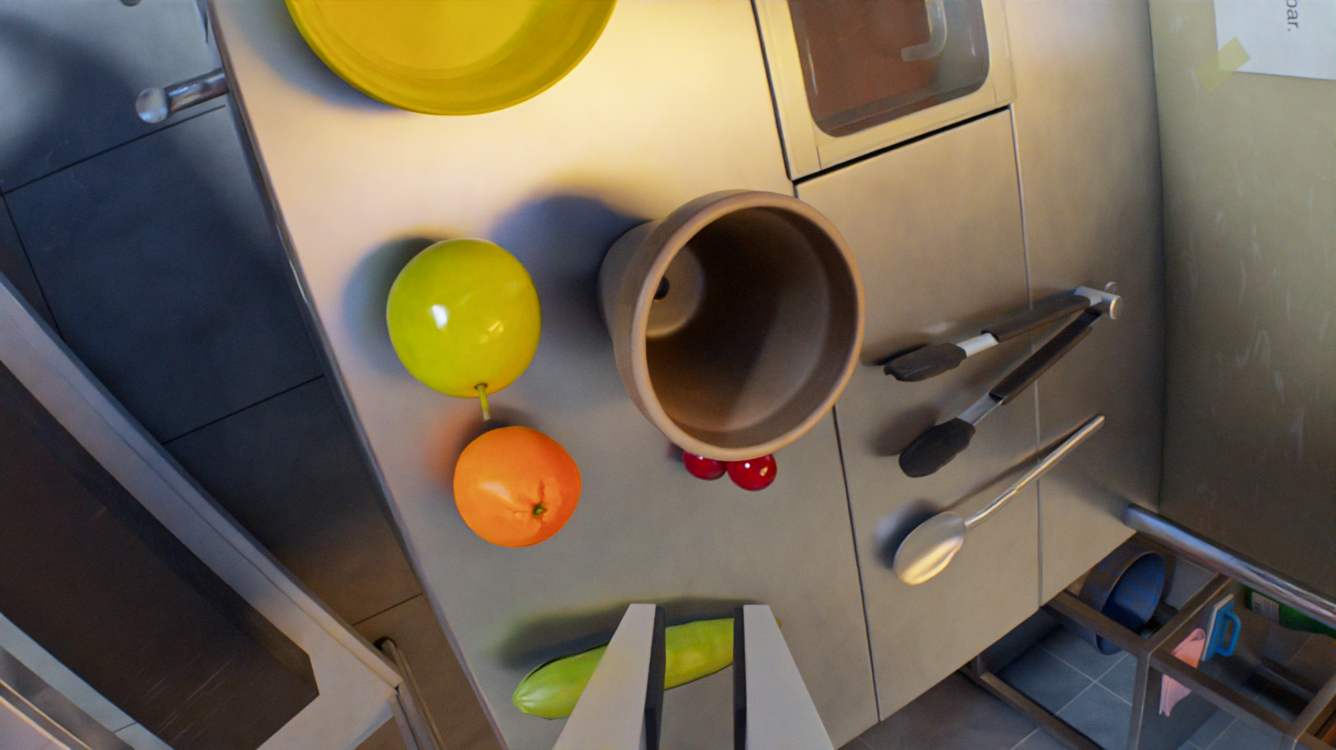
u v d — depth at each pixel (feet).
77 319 3.537
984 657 6.439
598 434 1.541
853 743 6.436
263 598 3.776
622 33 1.364
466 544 1.482
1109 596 6.323
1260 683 5.716
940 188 1.746
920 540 1.985
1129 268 2.115
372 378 1.334
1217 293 2.080
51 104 3.253
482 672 1.564
